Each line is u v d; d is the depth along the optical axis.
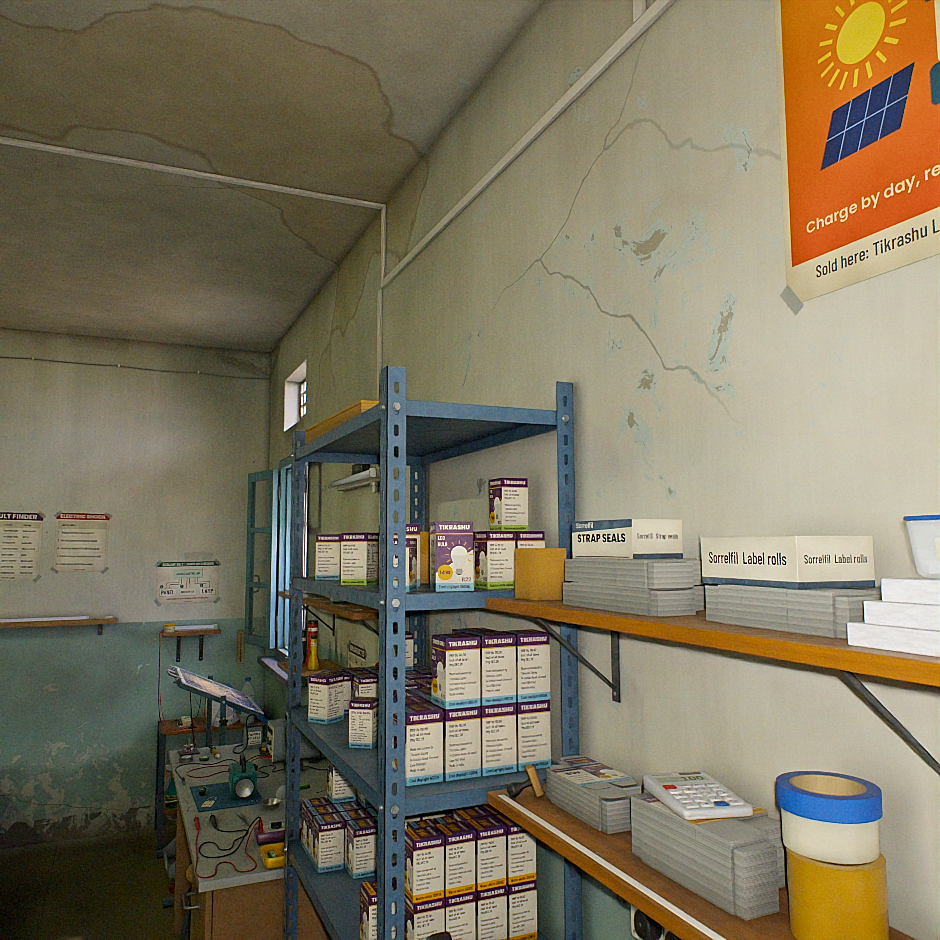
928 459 0.901
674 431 1.320
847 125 1.019
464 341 2.164
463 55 2.009
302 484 2.256
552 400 1.704
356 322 3.209
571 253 1.652
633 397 1.431
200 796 2.774
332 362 3.564
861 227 0.994
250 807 2.665
